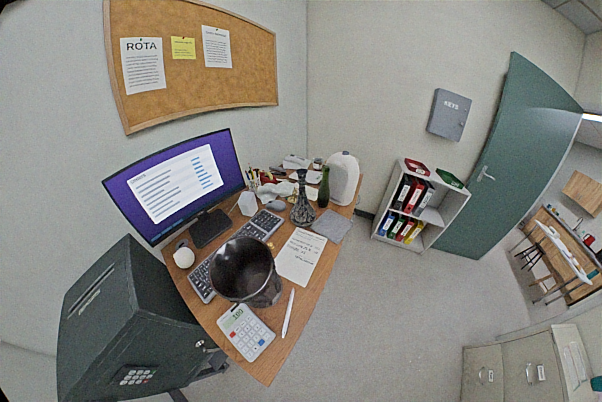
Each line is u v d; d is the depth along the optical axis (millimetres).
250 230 494
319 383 380
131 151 220
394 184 959
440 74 458
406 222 1040
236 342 196
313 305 302
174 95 278
